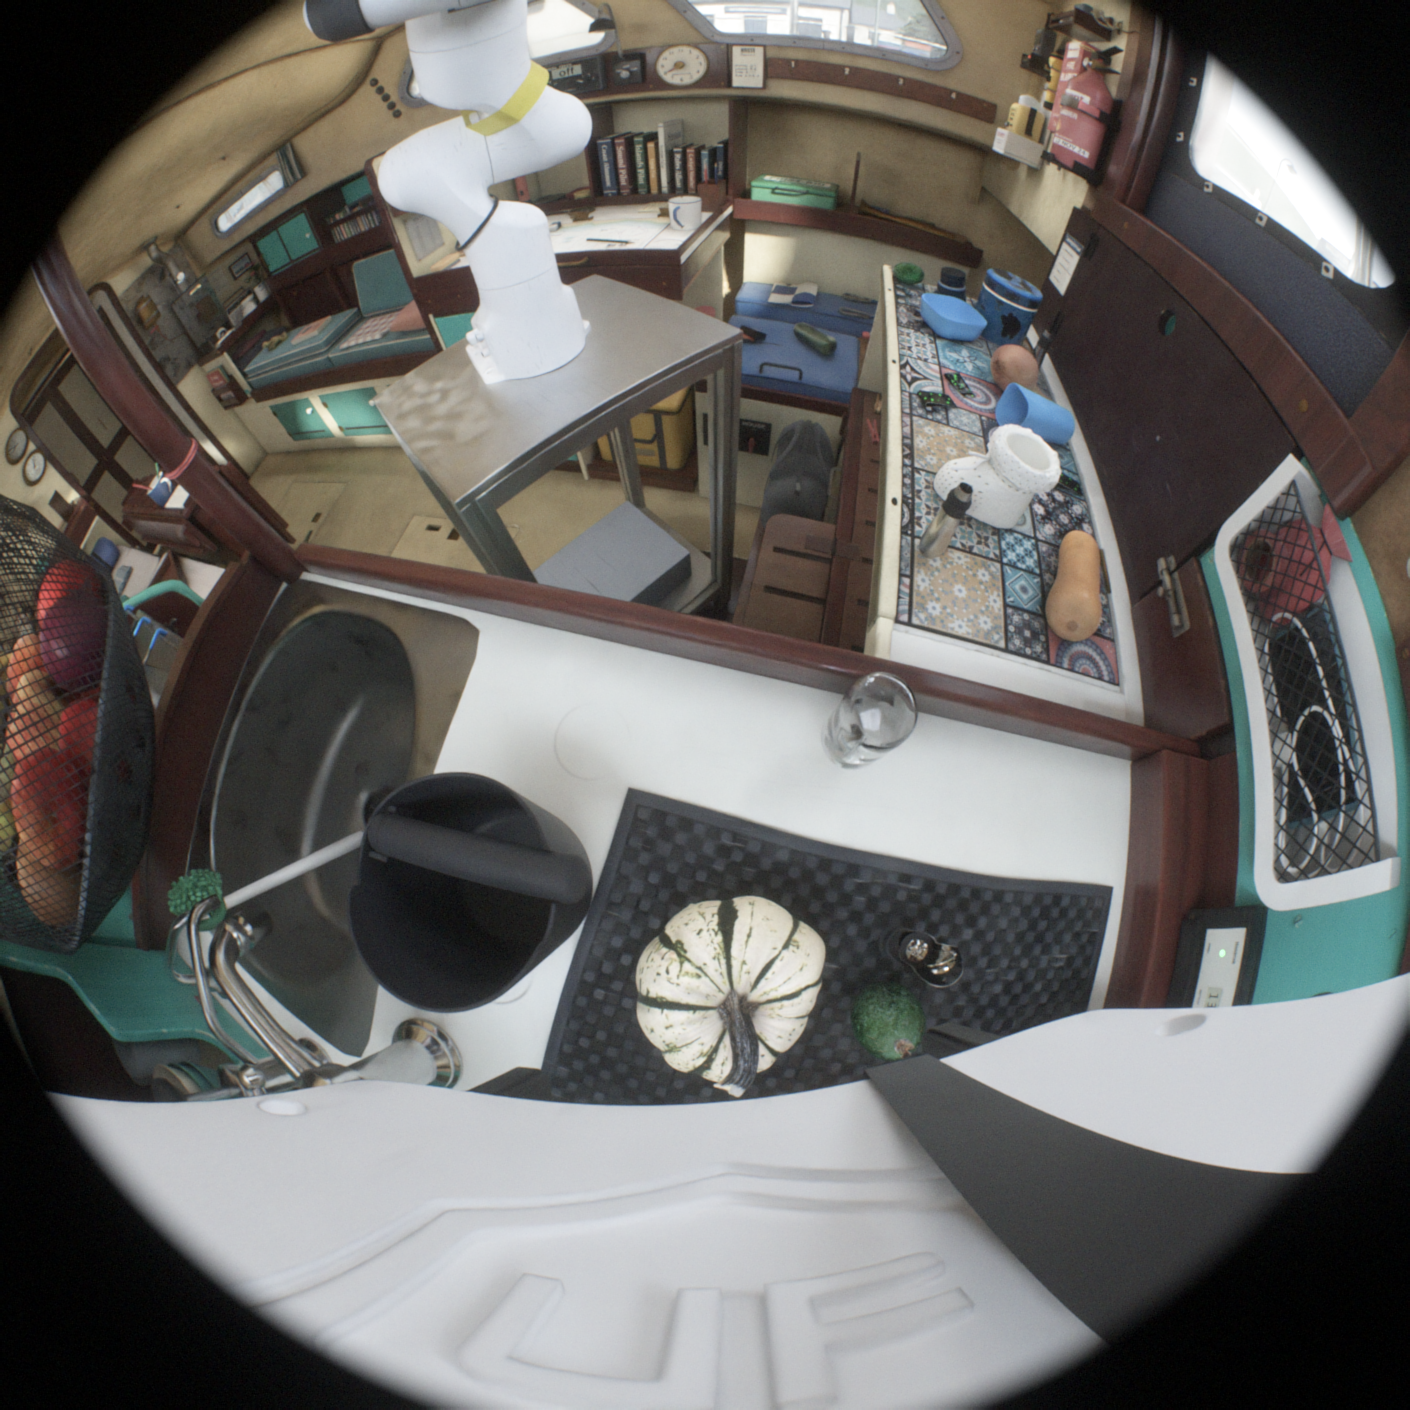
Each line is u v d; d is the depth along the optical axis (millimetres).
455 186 293
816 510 969
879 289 1208
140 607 441
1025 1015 236
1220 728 245
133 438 1180
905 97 505
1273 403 155
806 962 214
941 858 289
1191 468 290
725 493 914
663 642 332
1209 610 274
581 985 259
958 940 263
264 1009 142
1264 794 162
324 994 241
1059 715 290
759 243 1163
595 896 283
